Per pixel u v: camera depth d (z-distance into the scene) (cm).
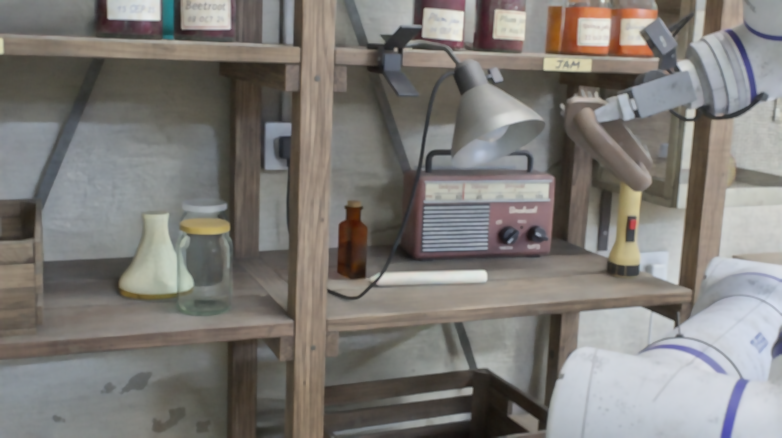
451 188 163.8
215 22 127.4
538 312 142.9
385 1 172.0
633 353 208.3
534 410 163.9
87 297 135.3
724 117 113.5
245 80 142.5
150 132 160.6
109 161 158.9
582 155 185.8
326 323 130.3
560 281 155.7
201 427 173.6
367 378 184.7
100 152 158.1
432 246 164.4
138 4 117.6
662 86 110.0
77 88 155.0
